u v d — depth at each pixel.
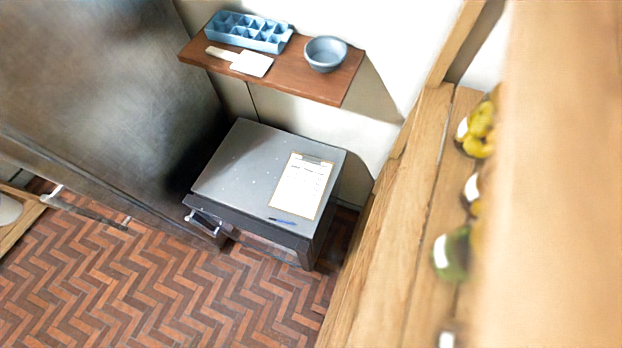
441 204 0.588
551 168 0.163
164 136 0.991
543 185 0.158
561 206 0.151
